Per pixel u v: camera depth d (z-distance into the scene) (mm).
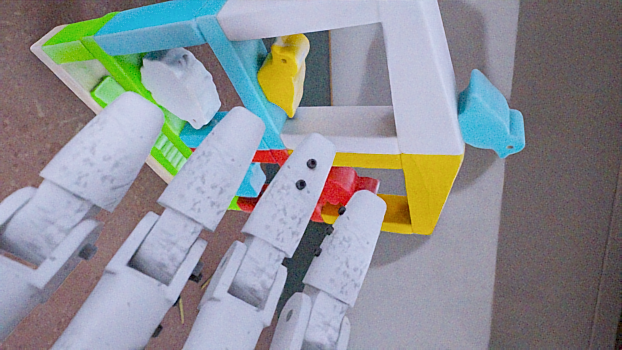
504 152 131
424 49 101
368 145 144
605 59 241
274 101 147
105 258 205
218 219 76
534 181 277
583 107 252
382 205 91
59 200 61
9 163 159
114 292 60
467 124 126
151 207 233
